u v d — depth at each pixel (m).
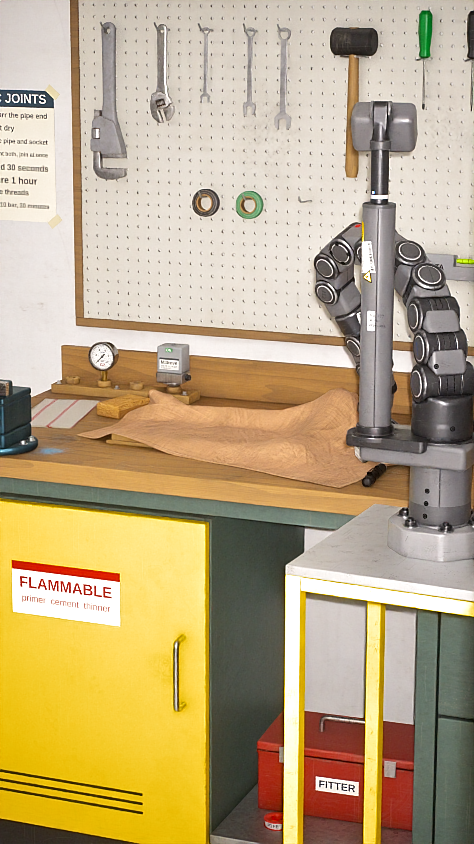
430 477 2.998
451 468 2.969
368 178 3.995
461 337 2.991
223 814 3.851
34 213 4.323
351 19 3.935
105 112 4.128
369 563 2.983
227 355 4.226
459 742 3.520
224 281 4.166
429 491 3.003
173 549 3.660
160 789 3.788
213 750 3.765
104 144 4.136
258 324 4.159
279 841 3.744
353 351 3.241
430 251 3.980
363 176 3.998
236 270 4.150
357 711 4.298
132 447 3.786
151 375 4.282
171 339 4.268
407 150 2.959
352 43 3.886
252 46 3.989
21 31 4.241
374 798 3.416
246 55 4.036
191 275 4.216
